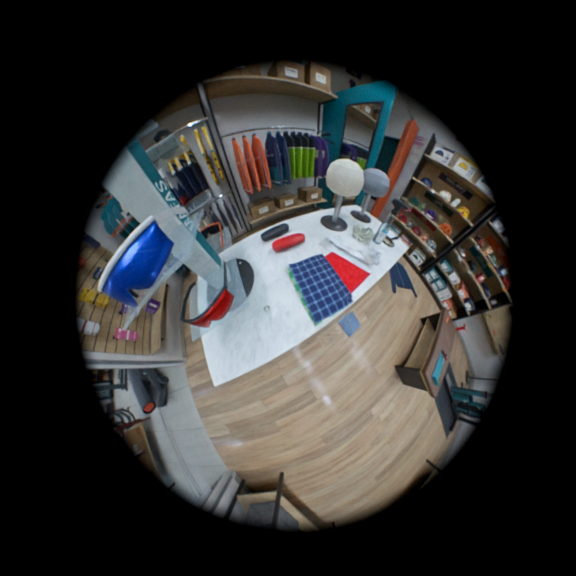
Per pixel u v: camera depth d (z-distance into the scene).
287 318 0.309
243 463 0.390
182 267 1.133
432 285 1.043
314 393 0.804
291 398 0.792
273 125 0.526
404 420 0.470
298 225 0.496
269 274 0.375
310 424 0.660
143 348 0.389
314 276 0.342
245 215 1.529
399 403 0.595
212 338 0.286
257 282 0.364
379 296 1.173
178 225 0.113
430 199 0.605
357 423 0.604
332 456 0.449
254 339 0.287
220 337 0.288
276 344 0.280
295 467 0.404
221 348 0.274
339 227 0.465
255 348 0.276
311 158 0.873
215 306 0.164
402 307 1.082
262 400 0.780
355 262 0.381
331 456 0.450
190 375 0.821
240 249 0.445
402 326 0.981
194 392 0.734
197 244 0.170
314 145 0.695
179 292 1.244
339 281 0.340
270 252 0.421
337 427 0.616
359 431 0.554
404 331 0.950
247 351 0.272
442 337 0.466
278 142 0.639
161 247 0.054
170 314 0.927
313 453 0.491
